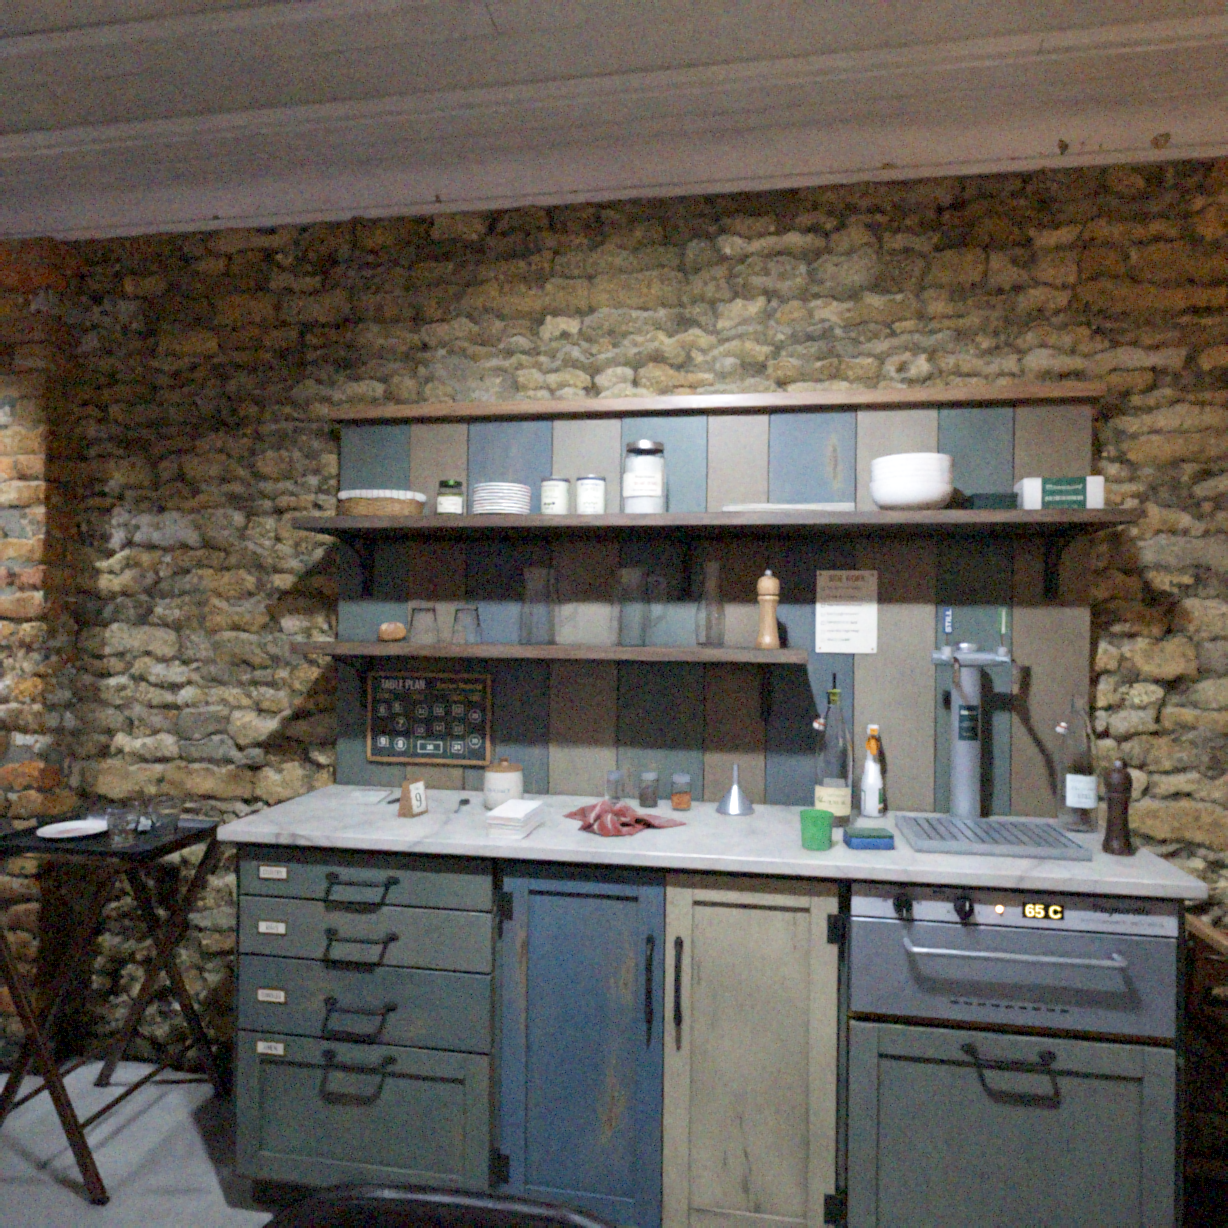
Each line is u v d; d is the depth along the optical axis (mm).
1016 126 2082
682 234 2257
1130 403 2080
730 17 1813
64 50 1909
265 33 1846
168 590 2521
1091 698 2082
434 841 1763
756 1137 1685
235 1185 1992
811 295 2227
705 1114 1702
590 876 1737
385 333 2405
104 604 2558
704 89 2015
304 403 2460
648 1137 1713
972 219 2144
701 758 2175
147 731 2531
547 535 2203
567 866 1746
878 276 2179
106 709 2543
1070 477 1888
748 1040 1689
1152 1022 1555
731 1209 1692
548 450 2251
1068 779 1902
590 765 2226
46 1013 1967
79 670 2576
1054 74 1941
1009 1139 1606
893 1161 1641
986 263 2134
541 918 1762
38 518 2468
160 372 2533
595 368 2286
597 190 2294
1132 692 2072
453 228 2374
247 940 1865
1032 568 2047
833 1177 1652
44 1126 2215
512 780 2040
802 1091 1671
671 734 2189
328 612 2416
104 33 1868
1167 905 1552
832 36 1867
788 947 1677
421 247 2392
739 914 1694
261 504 2461
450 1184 1782
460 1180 1779
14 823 2461
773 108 2081
